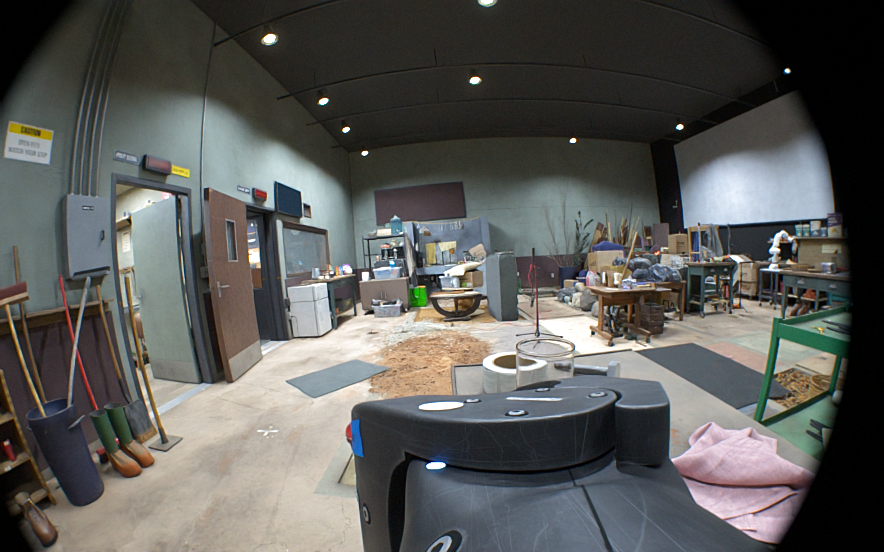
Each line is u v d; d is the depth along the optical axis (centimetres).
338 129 669.5
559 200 780.9
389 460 7.8
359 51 378.0
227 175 321.7
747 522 11.5
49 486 88.0
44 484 75.7
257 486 133.5
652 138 663.4
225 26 258.7
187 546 85.1
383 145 812.0
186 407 225.4
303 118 533.9
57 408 98.9
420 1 275.6
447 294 536.1
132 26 140.4
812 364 119.8
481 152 792.3
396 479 7.9
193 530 95.2
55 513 72.4
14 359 88.6
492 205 810.2
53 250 120.7
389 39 354.7
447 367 299.7
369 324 552.2
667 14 211.1
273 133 425.3
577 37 319.0
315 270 526.2
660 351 250.4
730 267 315.5
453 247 800.1
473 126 705.5
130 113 170.5
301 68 399.5
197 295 274.8
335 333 498.9
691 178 563.1
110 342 158.5
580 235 760.9
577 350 300.5
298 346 429.0
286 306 466.9
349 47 364.5
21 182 89.9
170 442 165.0
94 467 101.7
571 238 791.0
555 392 7.7
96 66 121.2
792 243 286.9
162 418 200.7
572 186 769.1
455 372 62.9
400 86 499.1
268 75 390.9
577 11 262.1
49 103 95.2
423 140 795.1
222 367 304.1
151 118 195.2
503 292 473.4
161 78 194.3
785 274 197.1
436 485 5.2
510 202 802.0
